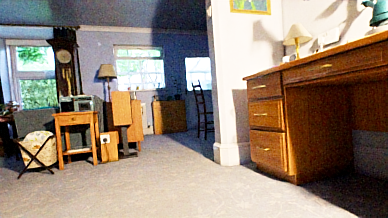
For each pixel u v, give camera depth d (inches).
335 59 36.17
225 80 71.96
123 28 193.39
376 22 35.78
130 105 98.55
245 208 41.30
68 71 168.34
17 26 170.68
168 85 208.61
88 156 109.58
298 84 45.45
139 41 199.64
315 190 47.21
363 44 31.30
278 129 51.79
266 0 76.18
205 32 218.08
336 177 54.11
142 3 153.88
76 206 48.18
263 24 76.15
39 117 94.66
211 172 66.23
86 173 76.23
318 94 52.48
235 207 42.02
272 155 54.68
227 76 72.16
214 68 74.01
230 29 72.24
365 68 31.99
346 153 55.62
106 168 81.37
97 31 188.58
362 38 31.32
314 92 52.09
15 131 112.30
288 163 50.43
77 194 55.77
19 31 178.23
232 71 72.71
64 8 152.48
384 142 50.14
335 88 54.13
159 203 46.48
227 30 71.90
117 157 94.06
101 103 107.74
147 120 202.97
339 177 53.96
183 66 212.99
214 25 71.79
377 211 36.73
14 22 167.78
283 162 51.04
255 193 47.98
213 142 124.41
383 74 35.98
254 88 57.58
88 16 167.29
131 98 109.03
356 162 55.96
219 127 74.14
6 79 189.96
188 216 39.84
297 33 63.64
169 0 152.60
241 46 73.61
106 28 189.54
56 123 83.47
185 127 199.11
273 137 53.68
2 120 108.98
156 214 41.55
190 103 215.96
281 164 51.64
